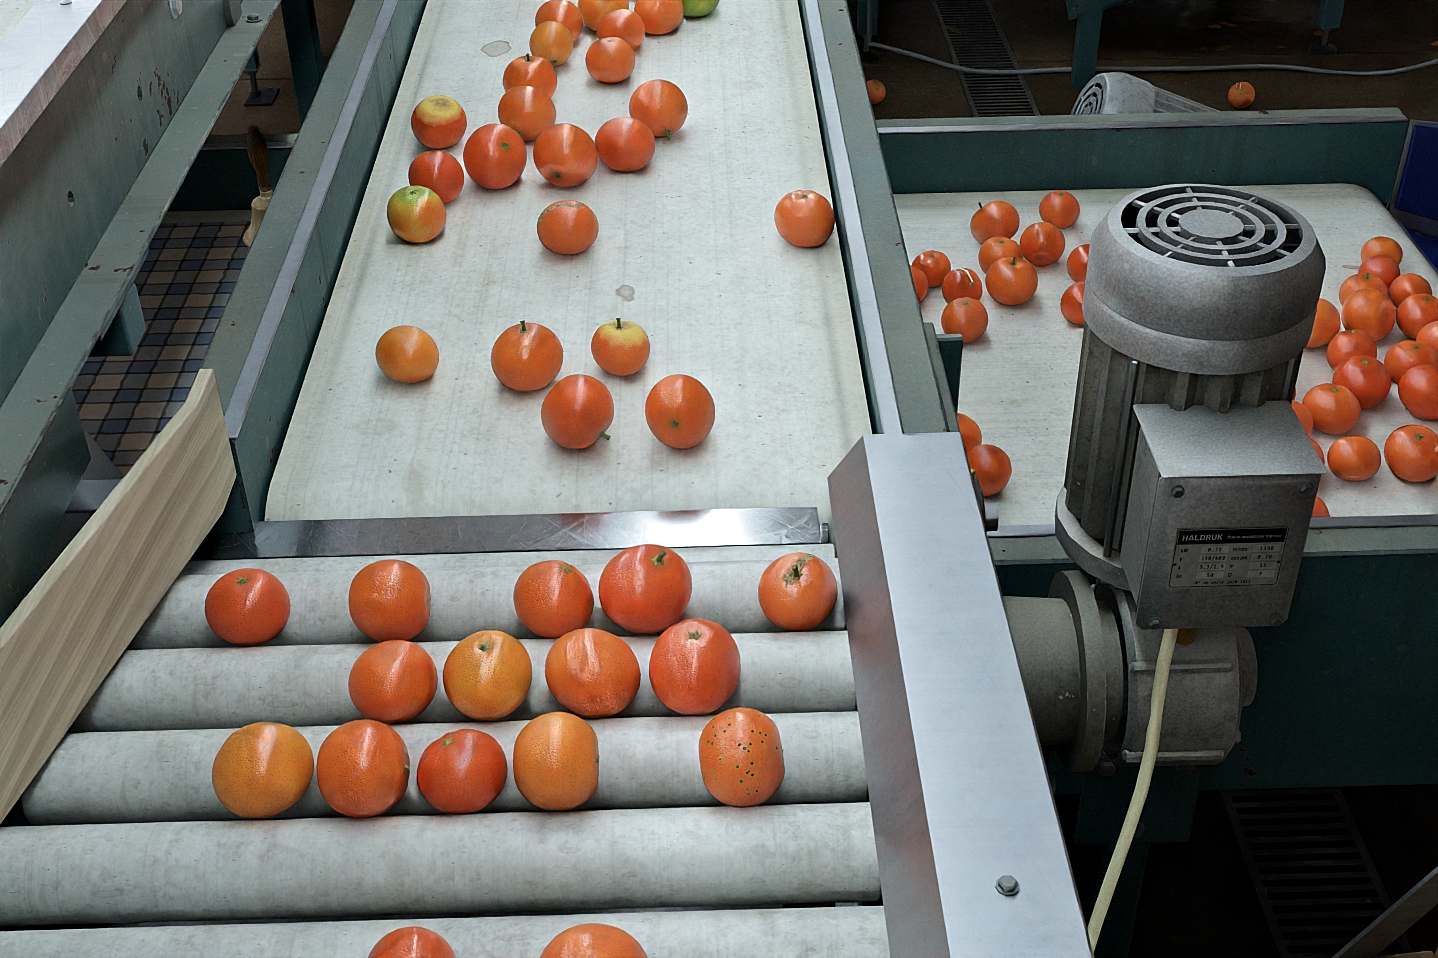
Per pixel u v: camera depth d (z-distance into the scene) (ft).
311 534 4.161
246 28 5.241
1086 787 5.578
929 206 7.634
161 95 4.584
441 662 3.534
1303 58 14.516
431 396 4.606
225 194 7.676
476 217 5.466
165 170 4.402
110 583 3.451
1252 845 7.284
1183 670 3.734
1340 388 6.033
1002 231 7.177
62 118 3.858
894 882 2.971
